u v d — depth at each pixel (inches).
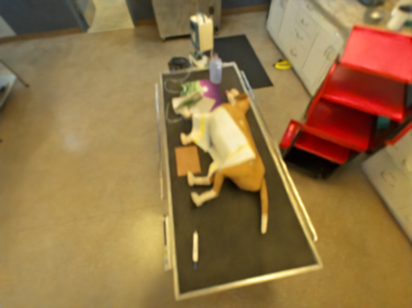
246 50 122.14
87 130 91.94
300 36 94.87
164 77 58.16
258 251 32.52
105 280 59.43
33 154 85.60
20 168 81.97
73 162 82.64
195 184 39.37
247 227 34.61
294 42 100.50
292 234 33.74
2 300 57.64
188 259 32.25
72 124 94.32
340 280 57.36
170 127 47.65
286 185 38.25
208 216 35.88
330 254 61.04
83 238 66.15
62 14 130.71
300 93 100.30
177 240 33.87
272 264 31.44
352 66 39.16
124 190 75.00
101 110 98.76
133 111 97.59
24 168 81.90
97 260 62.42
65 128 93.10
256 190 35.02
